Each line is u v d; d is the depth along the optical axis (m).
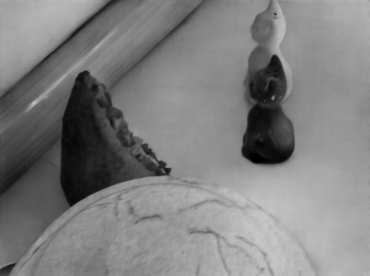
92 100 0.572
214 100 0.759
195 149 0.720
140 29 0.748
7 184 0.667
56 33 0.681
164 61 0.783
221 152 0.722
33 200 0.669
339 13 0.854
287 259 0.410
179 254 0.363
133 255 0.360
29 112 0.647
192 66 0.783
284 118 0.691
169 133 0.729
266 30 0.686
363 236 0.683
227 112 0.751
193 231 0.397
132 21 0.728
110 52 0.718
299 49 0.814
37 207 0.665
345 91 0.784
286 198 0.698
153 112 0.742
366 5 0.866
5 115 0.637
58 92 0.672
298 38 0.823
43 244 0.399
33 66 0.673
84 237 0.388
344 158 0.733
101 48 0.701
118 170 0.581
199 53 0.795
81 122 0.570
